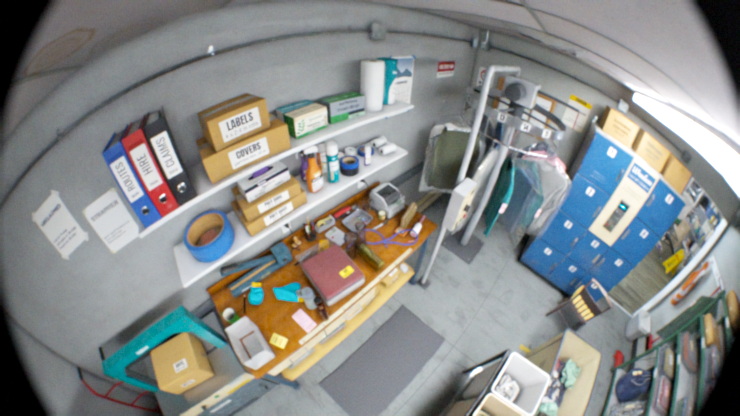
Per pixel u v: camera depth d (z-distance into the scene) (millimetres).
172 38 500
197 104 738
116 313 698
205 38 603
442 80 1969
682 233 2102
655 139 929
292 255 1517
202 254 839
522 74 1906
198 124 786
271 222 1062
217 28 613
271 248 1396
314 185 1208
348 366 1742
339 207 1803
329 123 1108
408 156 2234
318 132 1036
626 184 1197
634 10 93
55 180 294
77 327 441
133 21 236
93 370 508
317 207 1662
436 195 3213
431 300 2237
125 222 662
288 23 816
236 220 1078
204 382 896
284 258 1408
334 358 1791
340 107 1077
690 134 246
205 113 693
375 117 1186
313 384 1601
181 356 837
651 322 1256
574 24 367
